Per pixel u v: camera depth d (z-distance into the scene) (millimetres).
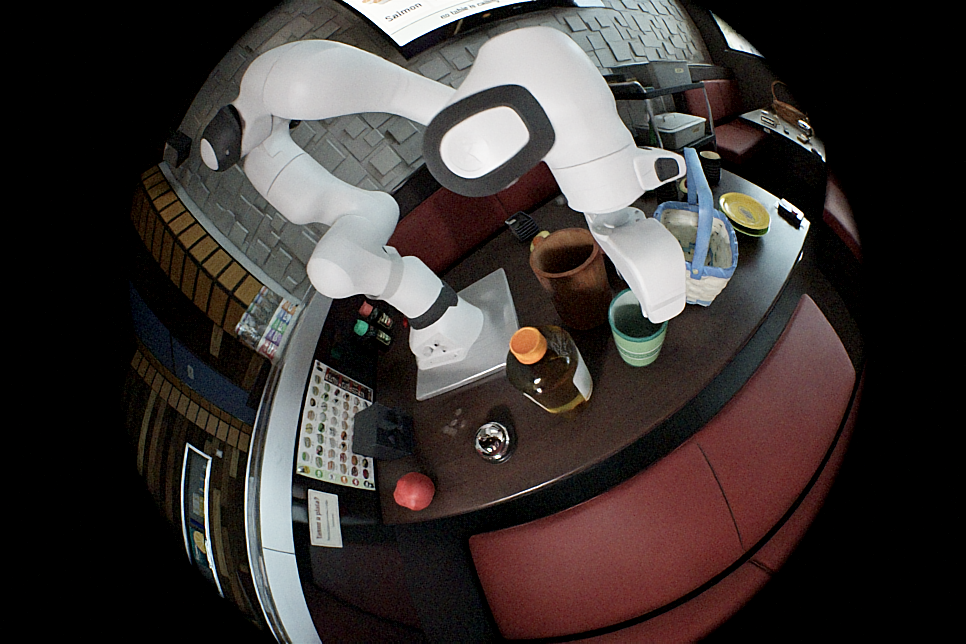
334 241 299
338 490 384
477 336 554
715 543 174
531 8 387
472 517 680
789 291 504
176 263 442
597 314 399
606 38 554
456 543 533
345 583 204
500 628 266
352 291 342
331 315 715
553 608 274
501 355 488
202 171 410
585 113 115
